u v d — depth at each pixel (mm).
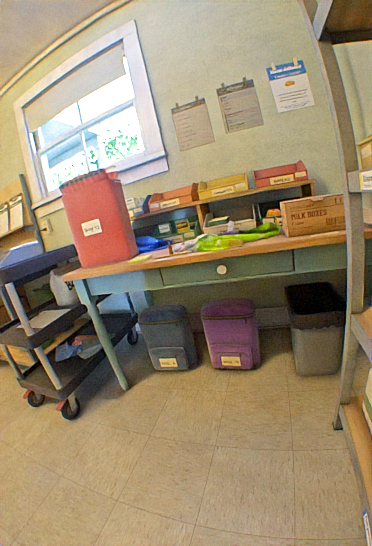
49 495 619
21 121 1520
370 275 1196
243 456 705
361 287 518
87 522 525
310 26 354
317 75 930
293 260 734
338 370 968
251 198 1275
